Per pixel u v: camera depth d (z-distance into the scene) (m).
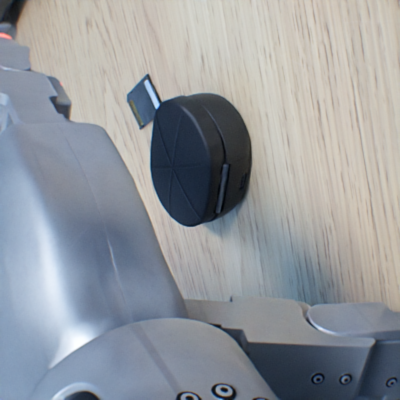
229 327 0.230
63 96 0.280
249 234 0.439
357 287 0.386
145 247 0.218
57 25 0.530
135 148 0.502
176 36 0.433
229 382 0.180
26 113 0.255
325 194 0.383
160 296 0.210
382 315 0.252
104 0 0.477
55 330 0.199
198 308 0.236
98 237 0.213
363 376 0.242
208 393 0.175
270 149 0.403
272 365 0.231
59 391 0.182
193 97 0.410
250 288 0.455
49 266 0.206
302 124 0.380
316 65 0.361
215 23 0.405
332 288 0.401
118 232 0.217
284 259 0.423
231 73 0.408
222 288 0.477
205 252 0.478
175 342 0.188
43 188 0.218
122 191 0.228
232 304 0.241
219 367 0.184
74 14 0.509
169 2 0.429
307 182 0.390
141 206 0.228
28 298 0.206
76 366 0.185
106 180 0.228
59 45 0.536
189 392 0.173
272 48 0.379
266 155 0.407
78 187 0.222
